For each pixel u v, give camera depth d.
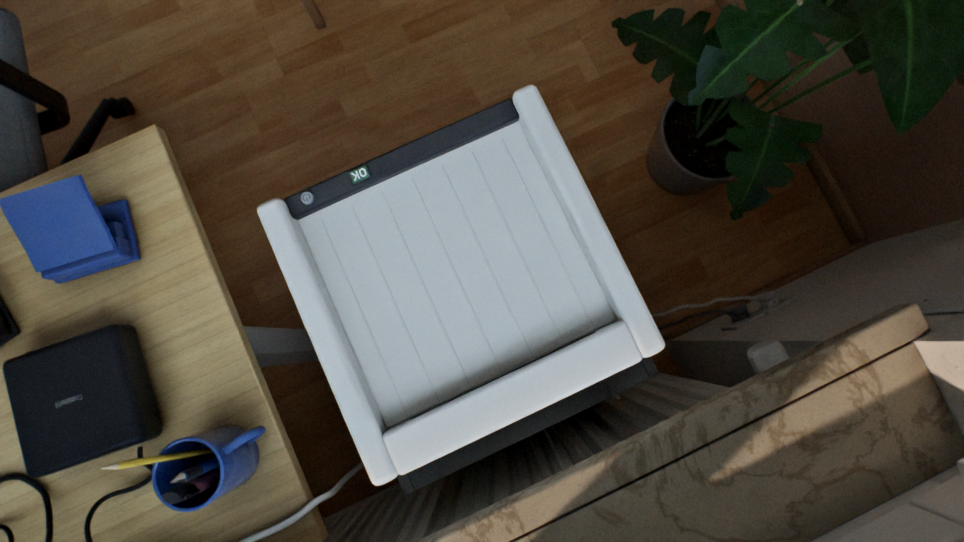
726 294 1.404
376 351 0.611
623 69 1.478
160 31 1.488
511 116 0.626
